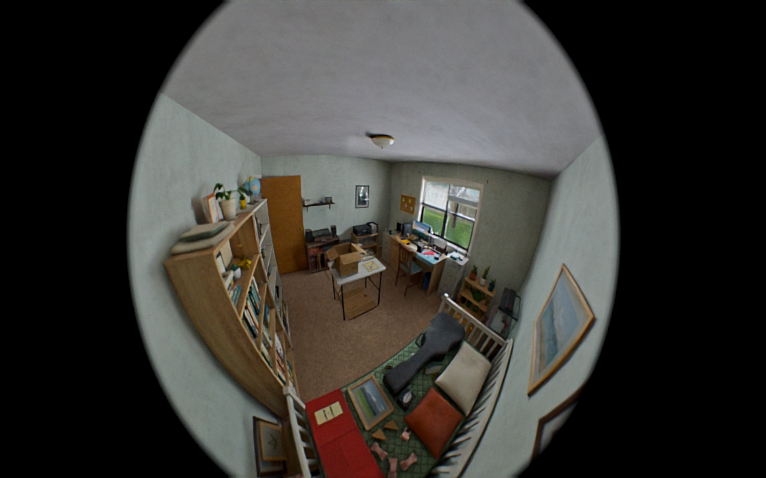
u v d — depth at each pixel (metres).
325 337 1.890
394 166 4.123
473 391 0.738
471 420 0.614
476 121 0.701
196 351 0.290
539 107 0.284
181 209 0.344
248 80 0.347
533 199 1.332
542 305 0.574
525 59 0.157
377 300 2.715
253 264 0.938
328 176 3.241
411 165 3.543
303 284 2.888
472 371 0.894
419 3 0.151
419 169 3.339
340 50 0.337
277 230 2.750
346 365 1.555
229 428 0.252
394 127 1.208
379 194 4.231
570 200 0.454
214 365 0.378
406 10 0.178
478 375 0.838
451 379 0.880
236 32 0.131
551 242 0.745
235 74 0.278
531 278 1.129
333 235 3.446
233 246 0.930
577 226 0.336
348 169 3.473
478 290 2.192
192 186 0.427
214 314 0.399
